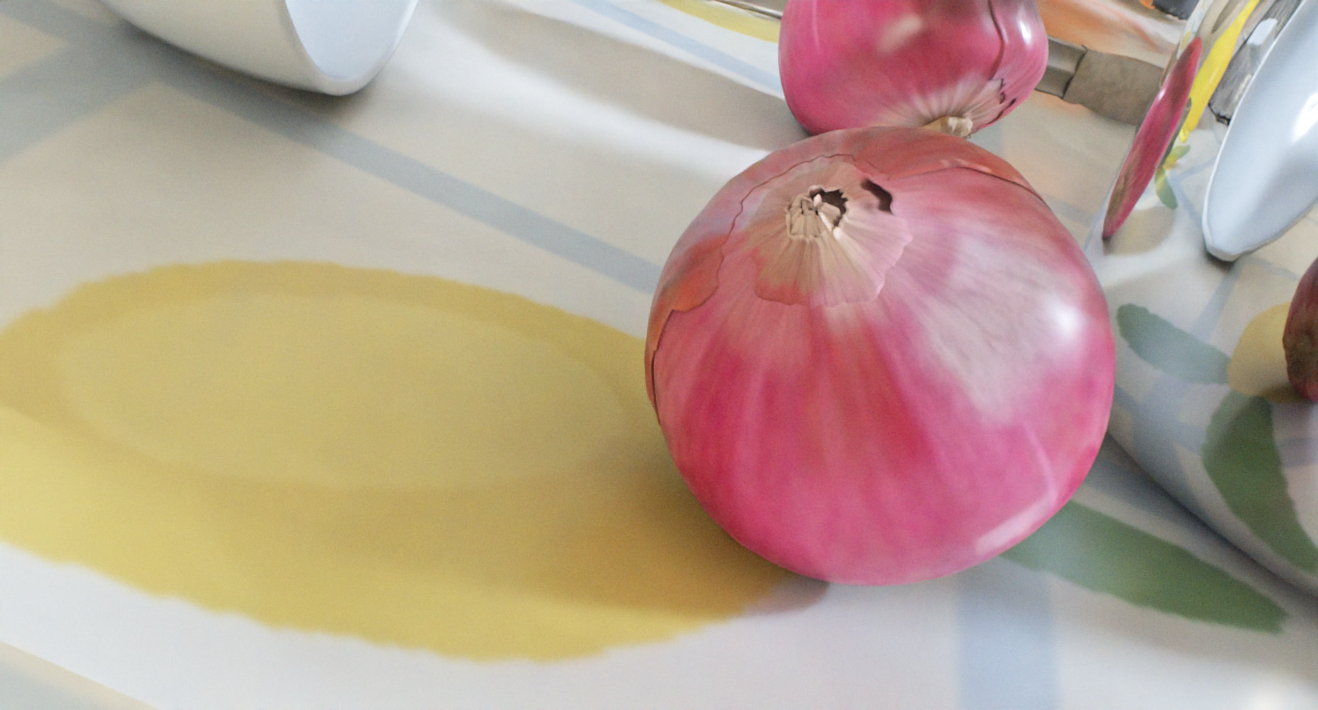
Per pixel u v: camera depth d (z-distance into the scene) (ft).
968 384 0.418
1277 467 0.571
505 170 0.656
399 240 0.565
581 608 0.421
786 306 0.417
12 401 0.405
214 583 0.375
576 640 0.409
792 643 0.444
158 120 0.574
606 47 0.855
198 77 0.620
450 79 0.723
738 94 0.872
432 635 0.389
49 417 0.405
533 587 0.421
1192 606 0.555
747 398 0.429
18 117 0.536
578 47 0.836
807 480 0.429
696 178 0.734
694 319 0.442
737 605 0.450
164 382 0.437
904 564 0.445
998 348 0.419
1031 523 0.447
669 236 0.662
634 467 0.493
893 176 0.426
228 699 0.345
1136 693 0.491
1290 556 0.577
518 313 0.552
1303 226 0.561
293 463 0.428
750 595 0.457
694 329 0.441
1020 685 0.470
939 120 0.811
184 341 0.458
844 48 0.786
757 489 0.439
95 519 0.379
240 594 0.375
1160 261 0.612
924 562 0.444
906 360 0.414
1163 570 0.571
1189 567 0.581
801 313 0.415
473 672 0.383
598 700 0.392
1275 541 0.578
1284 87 0.574
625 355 0.555
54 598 0.351
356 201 0.579
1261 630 0.559
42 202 0.494
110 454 0.402
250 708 0.345
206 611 0.366
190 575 0.374
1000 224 0.430
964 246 0.419
